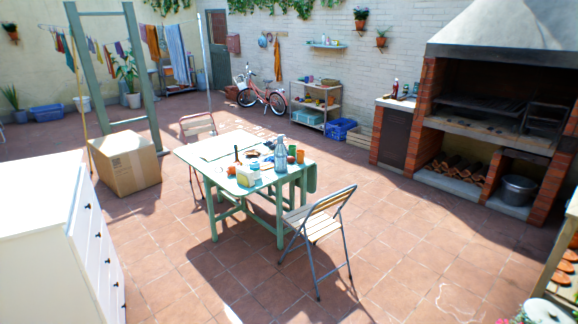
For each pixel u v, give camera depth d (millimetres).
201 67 8164
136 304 2174
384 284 2301
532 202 3120
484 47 2750
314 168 2572
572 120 2459
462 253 2581
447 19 3561
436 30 3684
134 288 2301
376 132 3884
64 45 4346
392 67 4243
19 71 5750
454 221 2971
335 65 4958
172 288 2296
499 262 2484
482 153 3721
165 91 7449
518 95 3209
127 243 2753
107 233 2068
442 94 3507
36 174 1574
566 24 2389
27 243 1196
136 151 3397
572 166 3126
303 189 2592
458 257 2541
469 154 3837
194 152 2732
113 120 5947
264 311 2108
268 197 3093
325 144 4729
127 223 3016
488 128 2970
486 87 3402
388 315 2067
